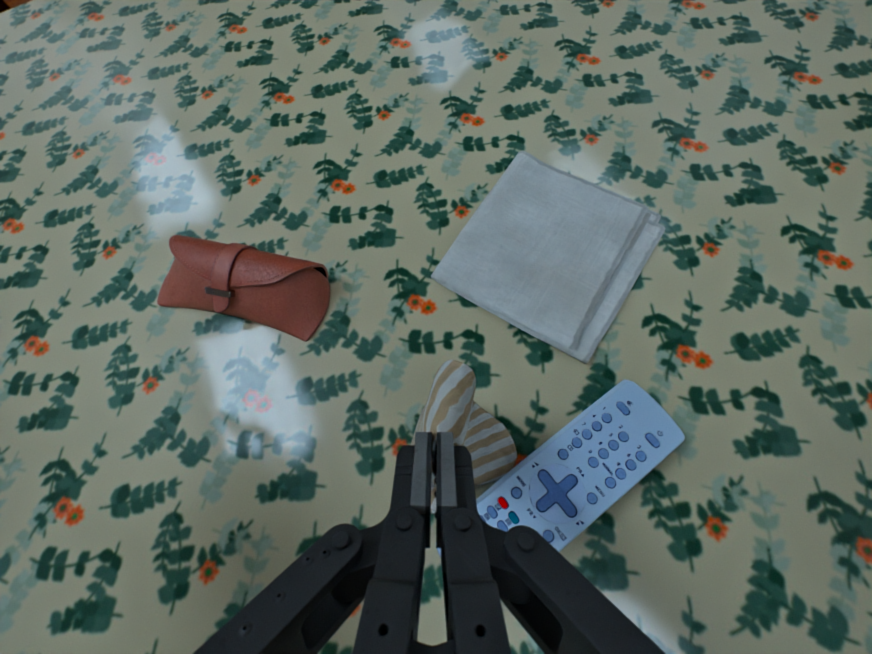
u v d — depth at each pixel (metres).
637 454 0.257
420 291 0.339
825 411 0.279
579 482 0.254
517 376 0.305
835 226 0.334
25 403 0.326
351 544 0.109
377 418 0.300
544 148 0.389
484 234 0.350
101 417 0.317
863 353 0.293
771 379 0.290
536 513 0.249
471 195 0.374
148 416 0.314
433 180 0.384
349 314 0.336
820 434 0.274
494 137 0.399
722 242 0.336
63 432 0.314
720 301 0.316
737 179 0.359
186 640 0.255
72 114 0.460
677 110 0.395
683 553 0.253
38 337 0.349
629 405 0.269
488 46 0.452
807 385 0.287
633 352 0.305
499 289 0.329
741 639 0.235
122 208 0.400
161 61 0.486
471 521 0.116
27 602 0.270
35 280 0.373
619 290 0.323
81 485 0.298
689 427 0.282
